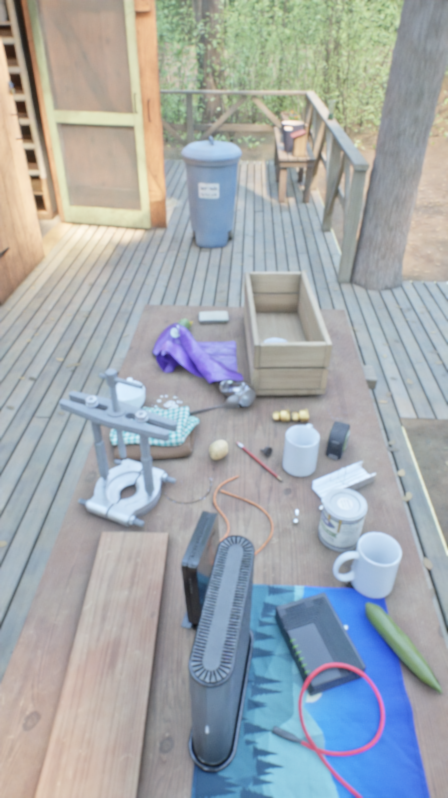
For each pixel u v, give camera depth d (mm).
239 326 1868
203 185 4302
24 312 3644
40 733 808
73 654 889
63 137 4716
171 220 5288
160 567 1029
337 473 1239
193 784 754
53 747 776
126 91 4380
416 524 2137
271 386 1488
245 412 1463
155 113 4467
